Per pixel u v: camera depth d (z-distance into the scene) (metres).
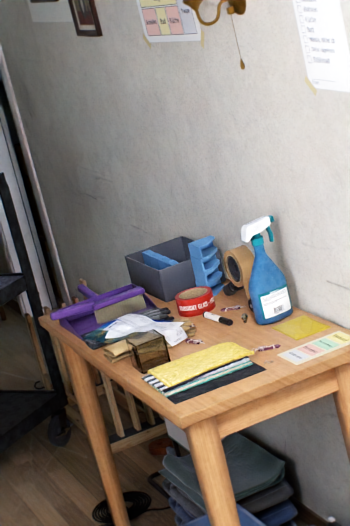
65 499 4.440
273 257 3.499
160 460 4.563
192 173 3.849
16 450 4.958
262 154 3.352
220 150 3.598
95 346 3.481
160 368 3.168
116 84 4.216
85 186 4.909
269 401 3.053
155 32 3.758
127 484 4.438
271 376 3.014
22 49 5.101
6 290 4.635
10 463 4.851
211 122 3.593
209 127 3.618
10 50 5.268
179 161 3.916
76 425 5.032
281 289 3.356
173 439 4.379
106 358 3.398
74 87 4.639
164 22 3.671
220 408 2.943
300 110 3.075
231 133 3.491
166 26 3.667
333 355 3.049
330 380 3.110
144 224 4.411
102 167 4.638
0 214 6.448
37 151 5.385
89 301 3.794
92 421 3.928
